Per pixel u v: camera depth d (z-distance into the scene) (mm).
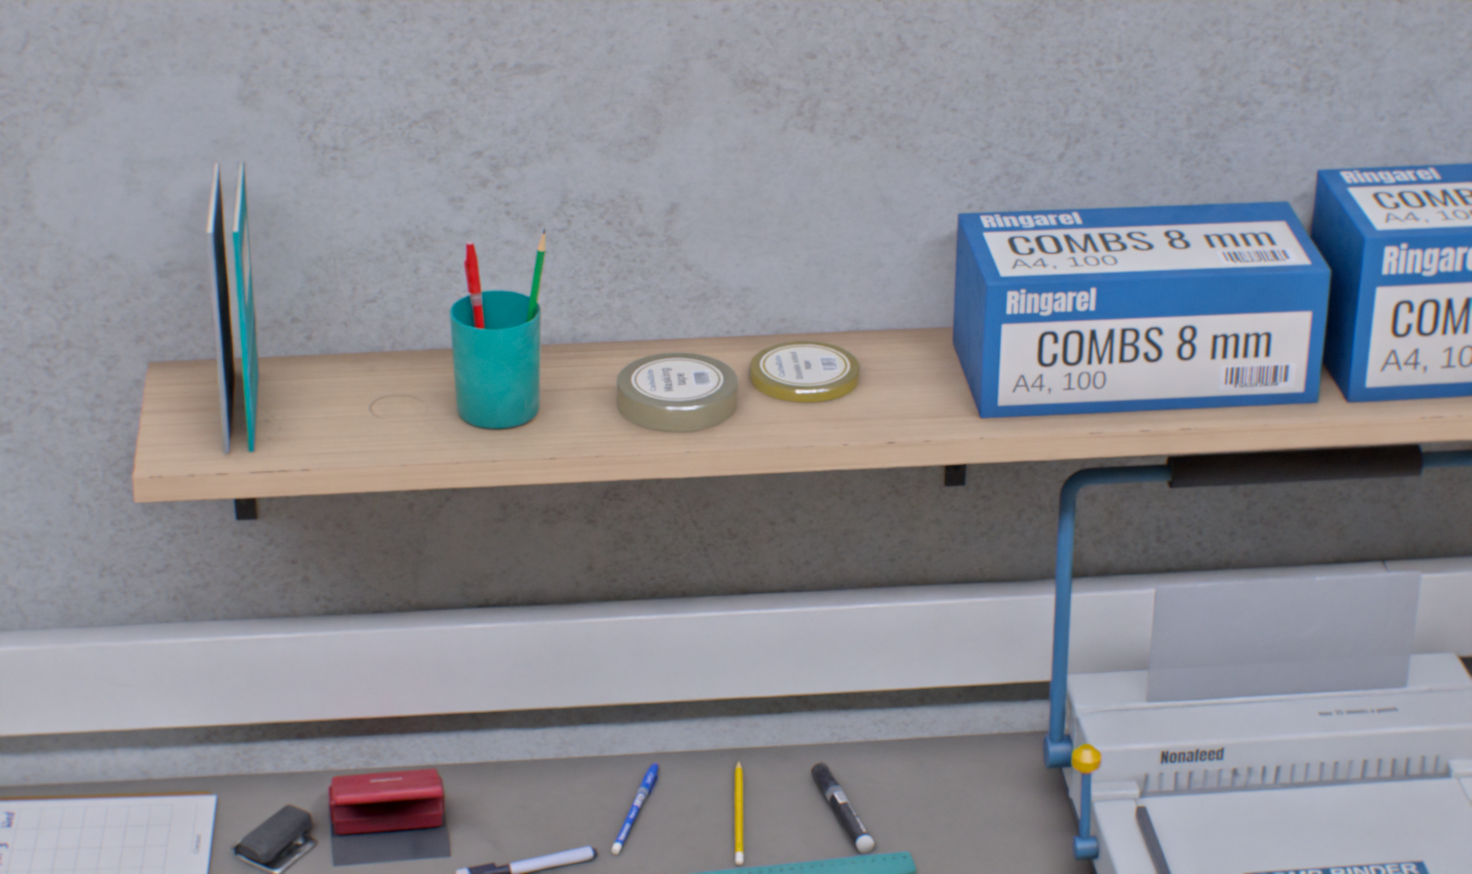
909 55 2812
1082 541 3074
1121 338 2759
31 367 2859
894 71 2817
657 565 3033
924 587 3069
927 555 3062
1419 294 2769
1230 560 3104
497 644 3013
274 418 2772
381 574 3004
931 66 2819
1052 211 2855
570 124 2806
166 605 2993
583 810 3044
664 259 2880
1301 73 2863
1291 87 2868
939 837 3009
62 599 2978
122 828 3000
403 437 2743
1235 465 2897
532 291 2731
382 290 2863
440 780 2984
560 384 2833
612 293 2890
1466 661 3195
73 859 2955
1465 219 2772
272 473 2688
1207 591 2947
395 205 2824
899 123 2842
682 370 2806
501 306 2778
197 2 2712
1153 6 2815
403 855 2972
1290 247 2791
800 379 2818
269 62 2746
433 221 2836
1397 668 3014
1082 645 3089
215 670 2992
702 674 3055
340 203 2817
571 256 2868
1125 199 2903
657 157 2831
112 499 2933
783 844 2997
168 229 2810
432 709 3040
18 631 2981
